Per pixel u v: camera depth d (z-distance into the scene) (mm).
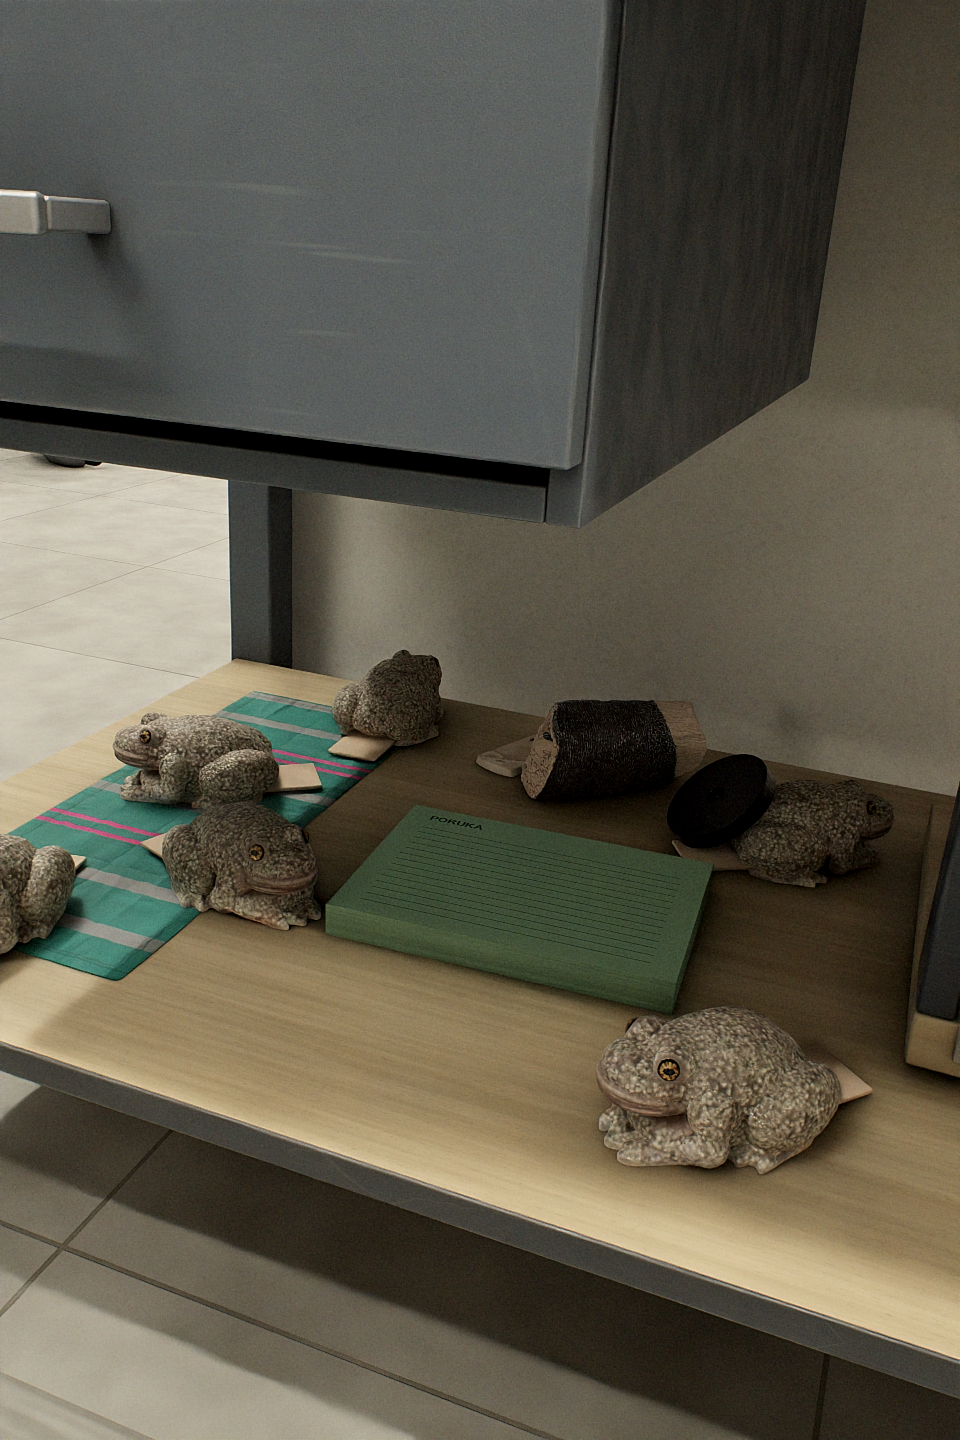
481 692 1181
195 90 363
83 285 399
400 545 1161
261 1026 639
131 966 682
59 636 1820
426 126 342
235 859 724
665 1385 680
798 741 1081
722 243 504
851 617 1028
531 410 358
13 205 358
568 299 343
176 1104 581
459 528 1133
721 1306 501
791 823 815
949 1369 470
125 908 738
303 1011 653
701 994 689
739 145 499
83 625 1875
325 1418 649
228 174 368
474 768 964
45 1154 819
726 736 1104
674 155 403
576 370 350
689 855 837
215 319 386
